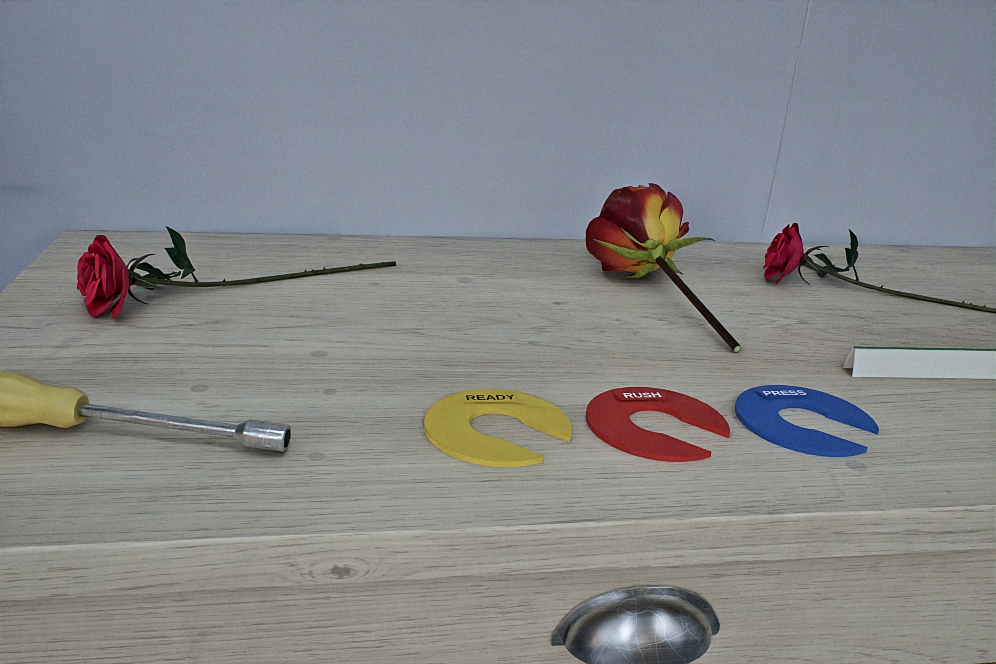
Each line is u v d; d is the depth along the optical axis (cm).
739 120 86.8
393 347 60.2
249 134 79.5
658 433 50.6
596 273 78.5
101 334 58.8
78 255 73.2
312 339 60.5
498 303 69.7
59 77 74.9
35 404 45.5
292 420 49.8
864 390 59.1
